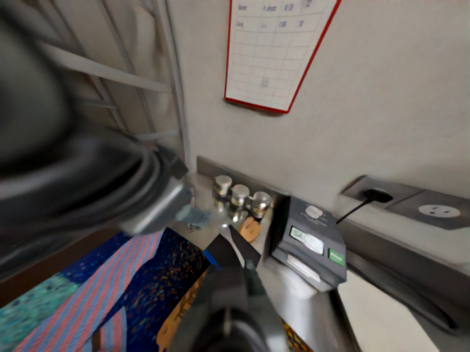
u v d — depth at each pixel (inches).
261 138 16.72
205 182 22.99
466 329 14.68
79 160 2.00
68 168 1.97
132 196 3.01
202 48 15.07
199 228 7.47
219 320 3.57
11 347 9.52
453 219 13.13
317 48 10.62
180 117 19.91
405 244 15.57
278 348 3.68
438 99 10.63
